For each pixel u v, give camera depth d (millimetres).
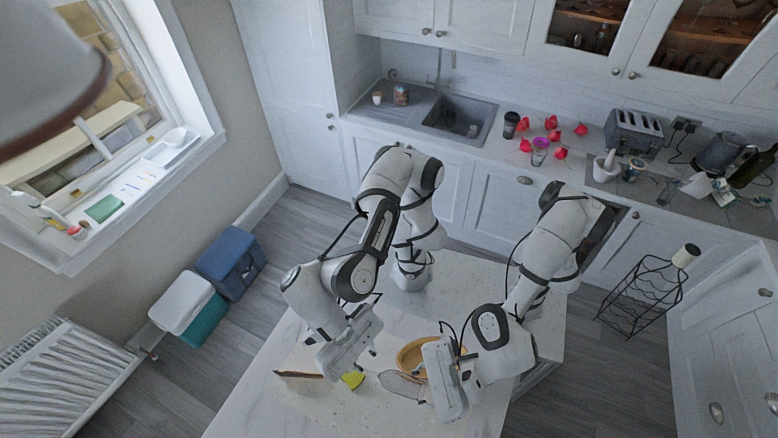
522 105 2296
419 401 818
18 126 154
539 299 1255
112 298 1761
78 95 179
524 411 1840
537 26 1602
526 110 2256
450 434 1039
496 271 1550
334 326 770
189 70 1805
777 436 1250
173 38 1654
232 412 1081
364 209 857
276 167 2860
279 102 2359
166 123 2067
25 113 157
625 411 1808
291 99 2294
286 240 2690
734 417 1403
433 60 2344
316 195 3009
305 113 2329
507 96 2297
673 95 1534
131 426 1789
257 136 2529
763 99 1393
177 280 2061
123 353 1776
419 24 1857
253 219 2743
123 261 1768
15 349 1395
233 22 1981
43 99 164
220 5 1855
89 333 1578
